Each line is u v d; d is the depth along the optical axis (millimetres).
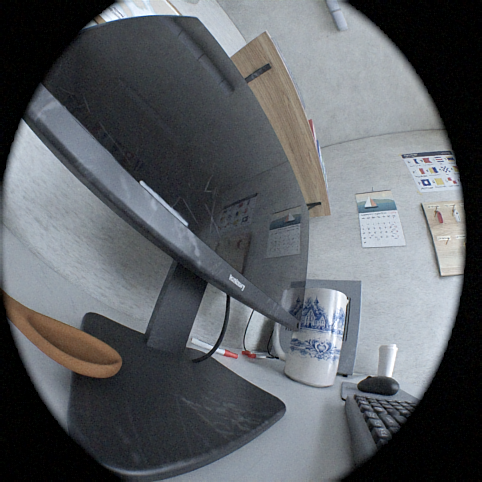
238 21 686
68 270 195
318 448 62
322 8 394
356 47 508
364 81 680
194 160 127
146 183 93
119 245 286
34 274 97
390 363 316
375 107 781
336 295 330
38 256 145
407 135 703
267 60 410
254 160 208
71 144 53
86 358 56
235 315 574
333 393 210
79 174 62
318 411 134
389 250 613
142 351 133
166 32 97
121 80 72
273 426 99
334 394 203
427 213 464
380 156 866
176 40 109
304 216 392
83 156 60
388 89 589
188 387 112
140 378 87
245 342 618
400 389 157
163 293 185
